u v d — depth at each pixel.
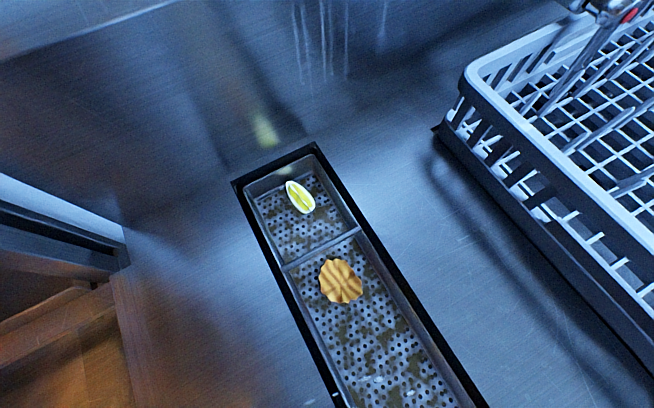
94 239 0.327
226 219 0.351
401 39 0.328
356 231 0.339
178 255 0.335
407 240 0.330
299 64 0.286
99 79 0.209
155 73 0.224
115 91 0.221
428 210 0.343
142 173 0.302
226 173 0.373
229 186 0.369
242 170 0.378
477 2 0.341
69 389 0.343
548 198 0.278
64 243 0.286
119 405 0.334
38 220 0.267
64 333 0.313
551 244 0.300
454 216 0.339
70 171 0.259
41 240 0.262
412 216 0.341
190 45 0.220
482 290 0.304
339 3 0.253
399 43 0.332
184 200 0.364
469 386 0.276
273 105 0.315
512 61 0.324
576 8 0.292
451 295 0.304
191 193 0.368
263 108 0.311
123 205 0.327
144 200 0.337
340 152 0.382
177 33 0.209
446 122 0.359
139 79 0.222
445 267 0.316
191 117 0.275
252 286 0.317
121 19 0.187
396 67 0.366
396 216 0.342
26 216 0.257
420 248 0.325
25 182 0.247
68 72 0.196
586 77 0.542
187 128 0.283
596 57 0.415
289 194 0.406
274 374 0.282
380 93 0.395
